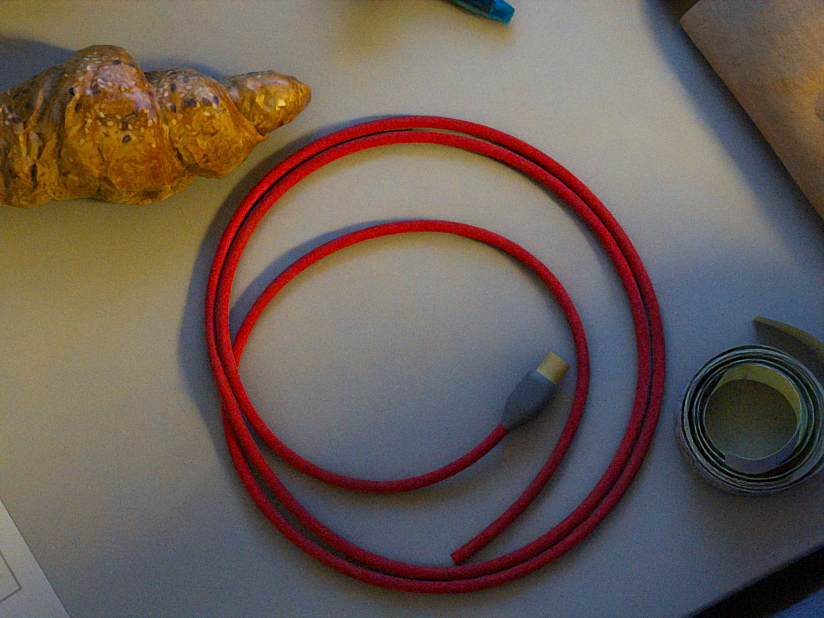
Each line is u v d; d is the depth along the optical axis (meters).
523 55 0.620
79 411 0.592
